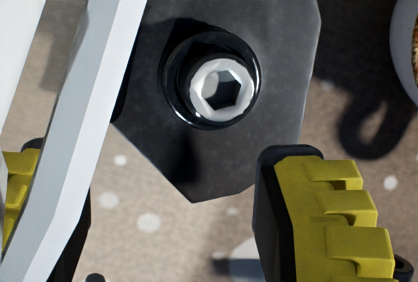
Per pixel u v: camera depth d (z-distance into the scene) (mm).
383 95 319
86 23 62
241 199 319
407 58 273
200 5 208
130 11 62
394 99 320
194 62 194
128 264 317
